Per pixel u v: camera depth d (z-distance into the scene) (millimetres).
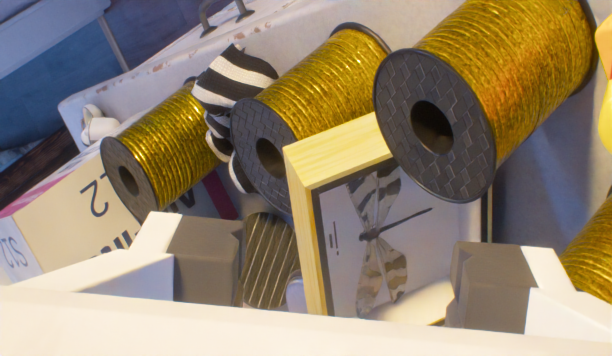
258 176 632
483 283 120
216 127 788
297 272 716
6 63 2768
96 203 834
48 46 2917
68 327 80
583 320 111
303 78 604
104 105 1032
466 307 122
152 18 2820
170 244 124
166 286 120
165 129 800
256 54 751
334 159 545
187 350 78
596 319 111
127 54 3067
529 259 129
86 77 3414
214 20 1187
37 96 3896
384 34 622
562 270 126
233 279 122
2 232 838
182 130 805
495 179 610
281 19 705
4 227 824
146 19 2852
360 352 80
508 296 121
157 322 82
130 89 962
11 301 84
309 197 536
